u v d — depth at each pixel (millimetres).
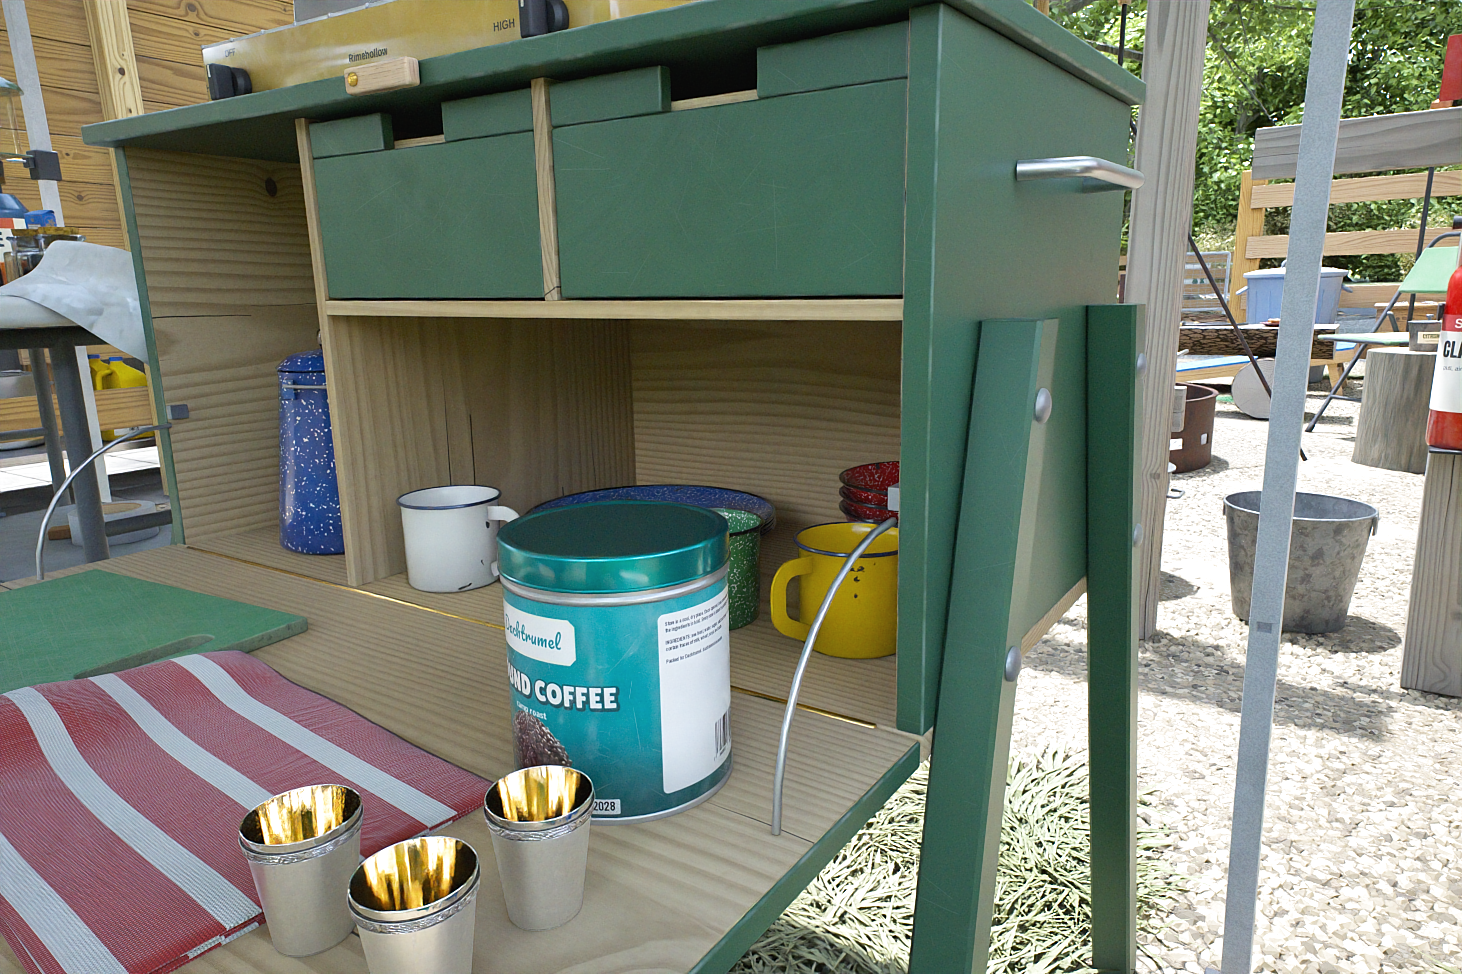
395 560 916
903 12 510
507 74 641
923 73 501
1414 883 1217
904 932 1100
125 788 529
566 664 474
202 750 569
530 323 1028
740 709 616
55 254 1105
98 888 440
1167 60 1777
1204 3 1759
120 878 447
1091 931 1134
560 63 611
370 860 373
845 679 658
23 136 3130
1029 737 1586
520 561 475
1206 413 3620
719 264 600
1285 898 1186
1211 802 1393
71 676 667
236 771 543
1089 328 780
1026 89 606
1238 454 3917
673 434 1157
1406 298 6135
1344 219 32067
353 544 876
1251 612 929
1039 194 650
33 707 588
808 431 1050
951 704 578
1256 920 1150
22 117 3124
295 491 978
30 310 1008
